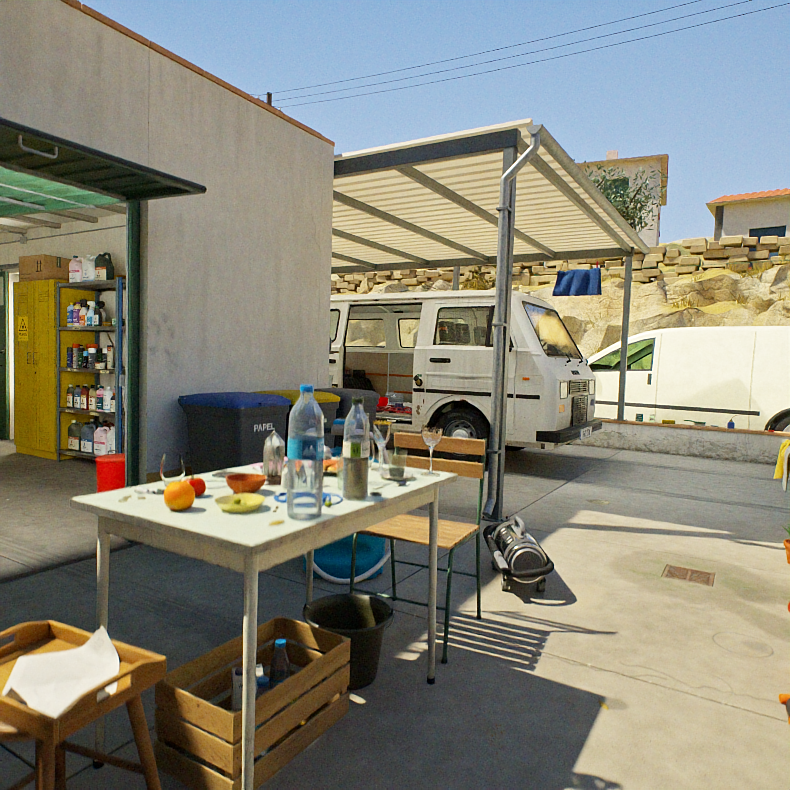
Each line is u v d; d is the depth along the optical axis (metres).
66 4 2.987
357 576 3.030
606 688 2.113
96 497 1.603
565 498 5.106
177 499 1.466
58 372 6.023
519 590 3.002
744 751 1.787
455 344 6.918
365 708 1.947
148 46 3.393
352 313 8.950
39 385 6.216
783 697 2.041
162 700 1.613
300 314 4.645
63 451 6.029
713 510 4.836
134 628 2.460
